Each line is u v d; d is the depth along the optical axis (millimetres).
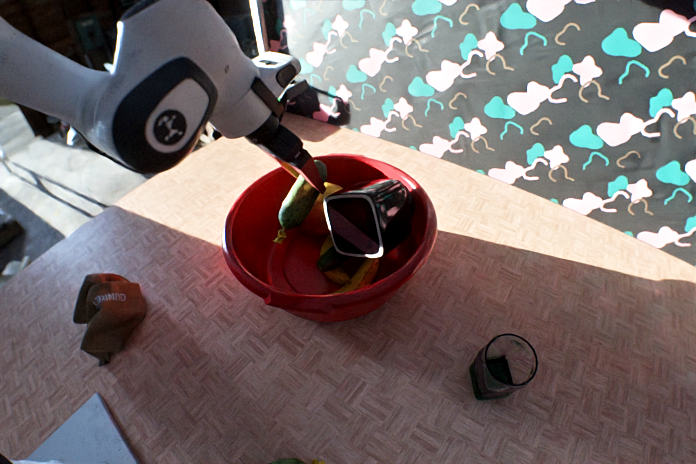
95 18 3072
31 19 2501
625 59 461
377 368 475
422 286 590
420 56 747
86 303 474
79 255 664
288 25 926
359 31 800
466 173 859
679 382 383
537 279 585
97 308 487
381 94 897
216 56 253
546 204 754
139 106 207
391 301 568
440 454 372
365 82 903
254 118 327
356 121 1024
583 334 485
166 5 197
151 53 208
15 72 172
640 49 431
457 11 617
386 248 498
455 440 384
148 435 379
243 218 583
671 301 507
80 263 643
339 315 495
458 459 364
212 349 498
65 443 334
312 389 451
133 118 207
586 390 411
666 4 354
